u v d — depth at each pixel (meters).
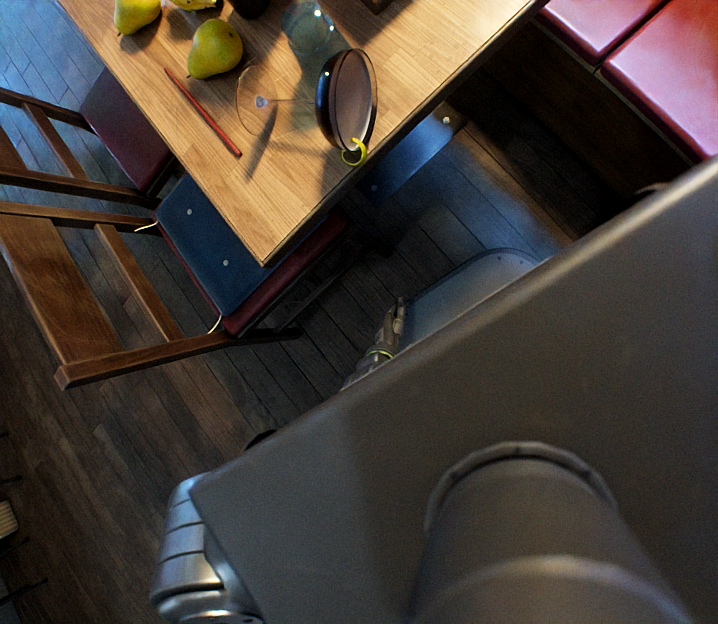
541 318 0.120
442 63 0.409
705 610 0.108
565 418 0.120
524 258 0.807
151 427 1.498
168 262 1.412
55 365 1.681
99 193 0.801
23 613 1.994
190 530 0.226
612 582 0.062
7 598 1.680
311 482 0.150
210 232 0.787
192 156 0.523
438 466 0.134
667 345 0.108
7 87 1.711
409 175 1.110
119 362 0.581
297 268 0.764
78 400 1.641
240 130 0.496
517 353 0.123
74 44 1.534
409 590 0.140
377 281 1.166
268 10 0.473
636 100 0.577
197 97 0.516
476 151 1.048
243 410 1.346
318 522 0.150
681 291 0.106
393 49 0.425
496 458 0.126
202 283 0.802
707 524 0.107
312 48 0.457
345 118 0.393
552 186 0.992
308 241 0.749
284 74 0.471
